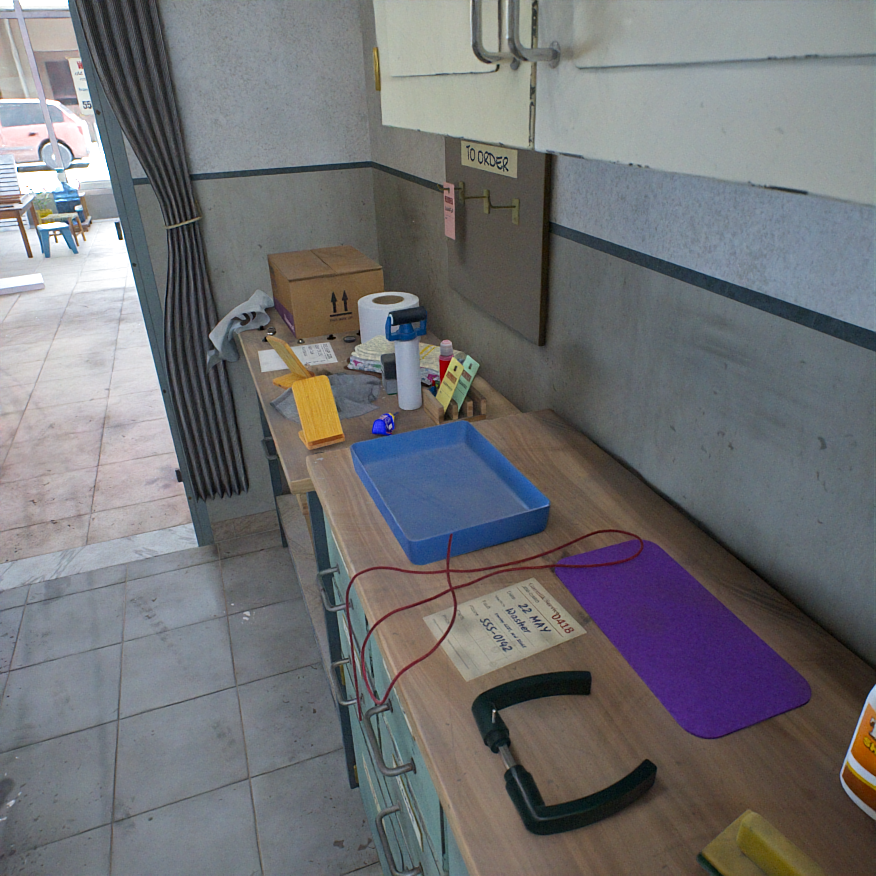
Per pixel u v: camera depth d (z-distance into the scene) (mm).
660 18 392
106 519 2651
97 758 1704
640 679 690
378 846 1315
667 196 869
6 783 1650
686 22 374
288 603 2190
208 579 2308
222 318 2162
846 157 303
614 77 445
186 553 2441
